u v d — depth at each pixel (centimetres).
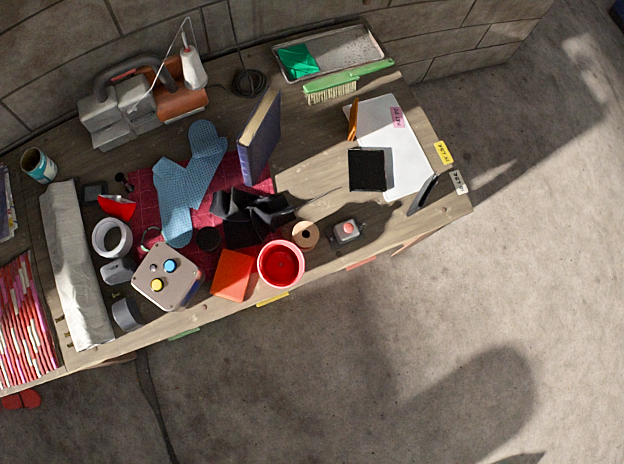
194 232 103.4
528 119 191.9
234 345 160.3
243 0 97.6
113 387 152.9
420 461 153.8
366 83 116.1
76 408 149.3
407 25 137.0
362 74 109.8
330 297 166.5
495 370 163.7
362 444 154.5
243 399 155.9
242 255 101.5
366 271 169.6
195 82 98.7
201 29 102.5
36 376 91.9
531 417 159.6
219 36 108.5
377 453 153.9
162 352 157.7
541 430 158.4
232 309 100.5
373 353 162.8
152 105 98.0
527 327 168.5
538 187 183.6
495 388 162.0
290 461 151.5
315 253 104.6
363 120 113.1
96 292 94.7
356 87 115.6
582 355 167.0
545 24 211.1
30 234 101.2
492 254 174.6
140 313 98.4
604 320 171.4
